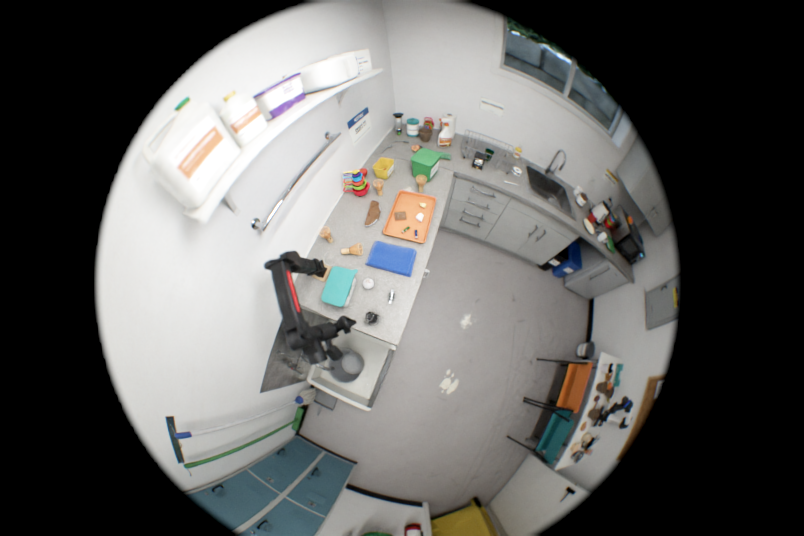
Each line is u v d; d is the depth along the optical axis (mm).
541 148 942
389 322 859
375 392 1352
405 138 1265
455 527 548
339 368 1540
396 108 1212
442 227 1959
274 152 521
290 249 865
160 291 250
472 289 1774
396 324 854
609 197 733
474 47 375
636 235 521
